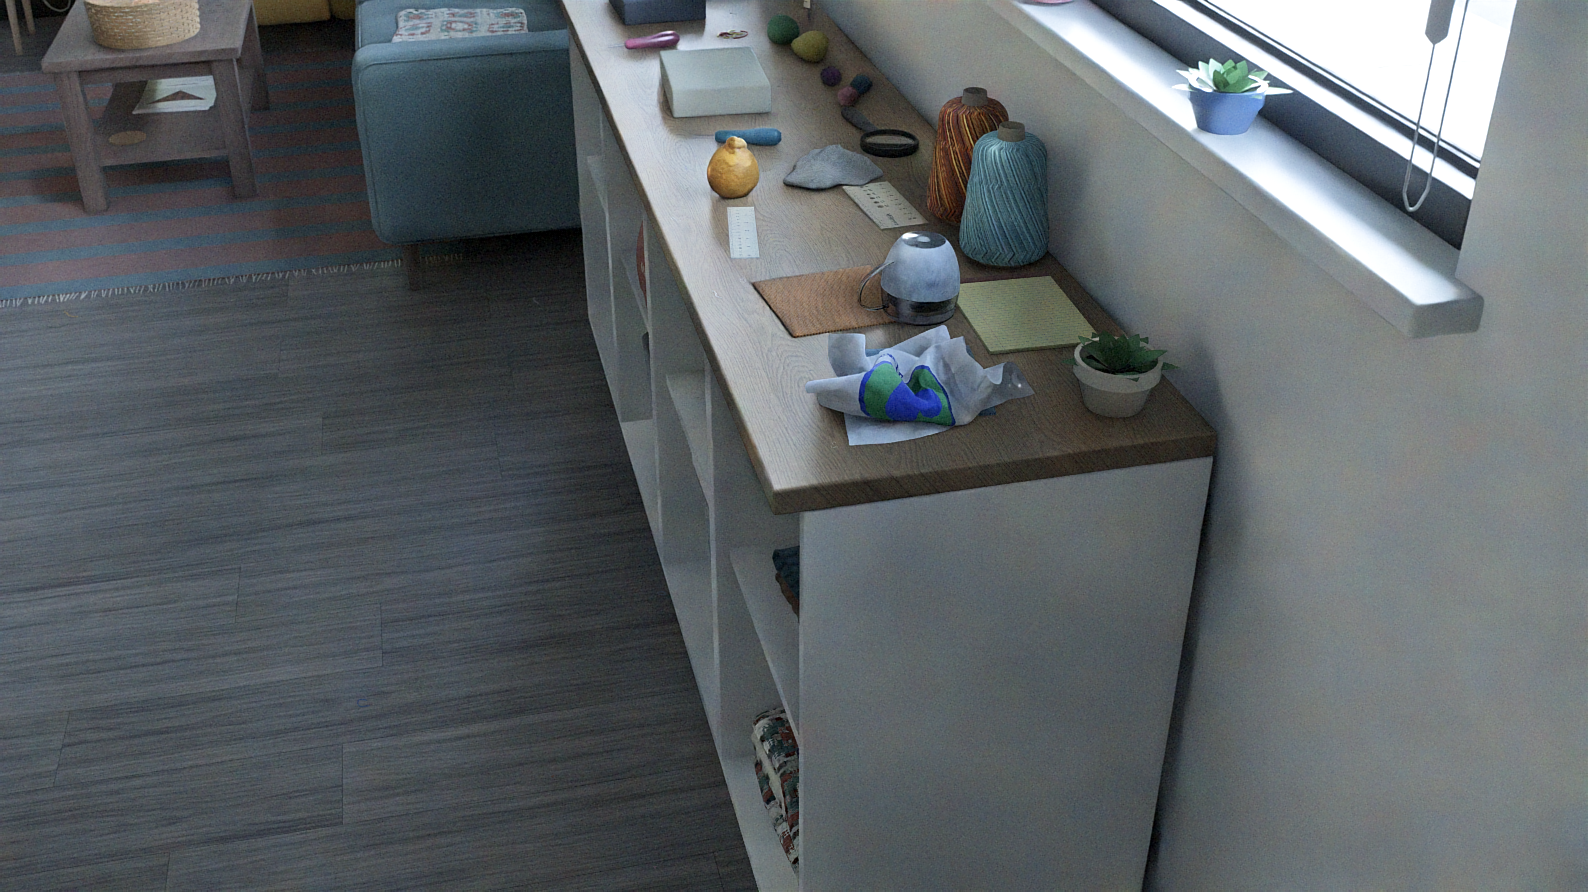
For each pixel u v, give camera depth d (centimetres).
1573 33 104.0
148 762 239.7
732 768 226.6
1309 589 147.4
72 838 225.7
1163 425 158.2
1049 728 172.6
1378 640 136.8
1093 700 172.1
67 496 304.1
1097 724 174.1
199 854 223.3
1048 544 159.2
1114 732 175.4
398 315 372.0
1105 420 159.1
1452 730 127.5
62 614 271.7
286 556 287.0
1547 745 115.8
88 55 406.0
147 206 429.0
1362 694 140.4
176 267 394.5
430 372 347.7
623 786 235.9
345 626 269.2
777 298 182.5
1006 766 174.0
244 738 244.6
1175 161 163.4
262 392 339.9
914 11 242.2
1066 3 185.3
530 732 246.2
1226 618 164.9
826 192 211.2
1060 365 169.2
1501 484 117.6
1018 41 201.9
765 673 222.0
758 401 162.3
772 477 149.7
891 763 169.5
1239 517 159.3
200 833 226.9
